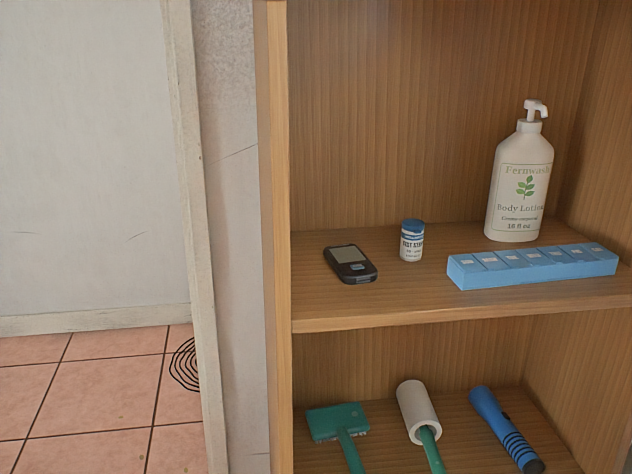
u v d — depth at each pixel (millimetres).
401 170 814
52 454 1447
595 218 785
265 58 510
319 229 835
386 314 618
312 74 738
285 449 676
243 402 993
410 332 943
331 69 738
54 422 1554
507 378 1020
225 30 727
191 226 818
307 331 612
